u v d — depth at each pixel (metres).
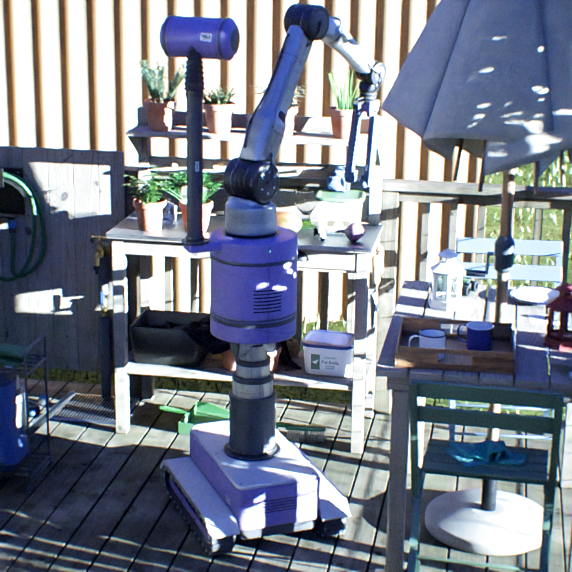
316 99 6.548
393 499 4.081
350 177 4.867
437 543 4.387
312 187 5.307
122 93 6.370
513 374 3.938
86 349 5.635
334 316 6.873
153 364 5.237
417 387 3.552
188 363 5.205
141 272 5.460
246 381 4.381
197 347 5.175
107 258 5.472
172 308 5.577
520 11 3.892
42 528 4.453
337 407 5.568
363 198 4.995
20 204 5.504
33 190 5.450
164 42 4.060
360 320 4.949
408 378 3.972
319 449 5.134
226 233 4.308
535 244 5.060
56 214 5.492
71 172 5.430
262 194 4.239
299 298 5.452
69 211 5.478
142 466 4.956
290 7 4.351
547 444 5.213
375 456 5.076
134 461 4.999
